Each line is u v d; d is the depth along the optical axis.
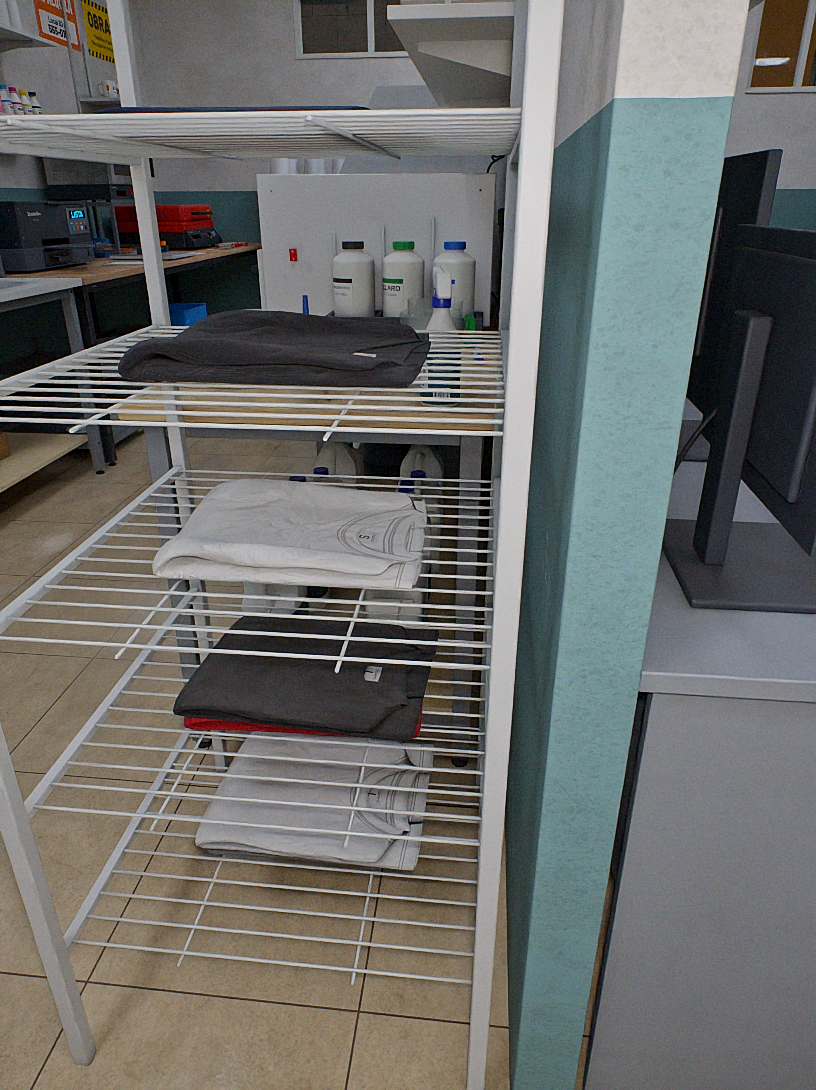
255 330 0.992
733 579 0.867
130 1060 1.096
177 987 1.197
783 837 0.811
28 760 1.684
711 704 0.749
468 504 1.388
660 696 0.752
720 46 0.487
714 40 0.486
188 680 1.168
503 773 0.769
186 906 1.335
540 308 0.572
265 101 5.292
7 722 1.807
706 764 0.781
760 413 0.804
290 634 0.822
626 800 0.968
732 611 0.824
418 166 2.533
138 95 1.106
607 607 0.671
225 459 3.637
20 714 1.835
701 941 0.893
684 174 0.520
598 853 0.798
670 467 0.610
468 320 1.823
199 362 0.828
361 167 2.554
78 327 3.181
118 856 1.164
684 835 0.826
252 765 1.294
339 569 0.902
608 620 0.676
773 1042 0.955
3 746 0.854
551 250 0.978
